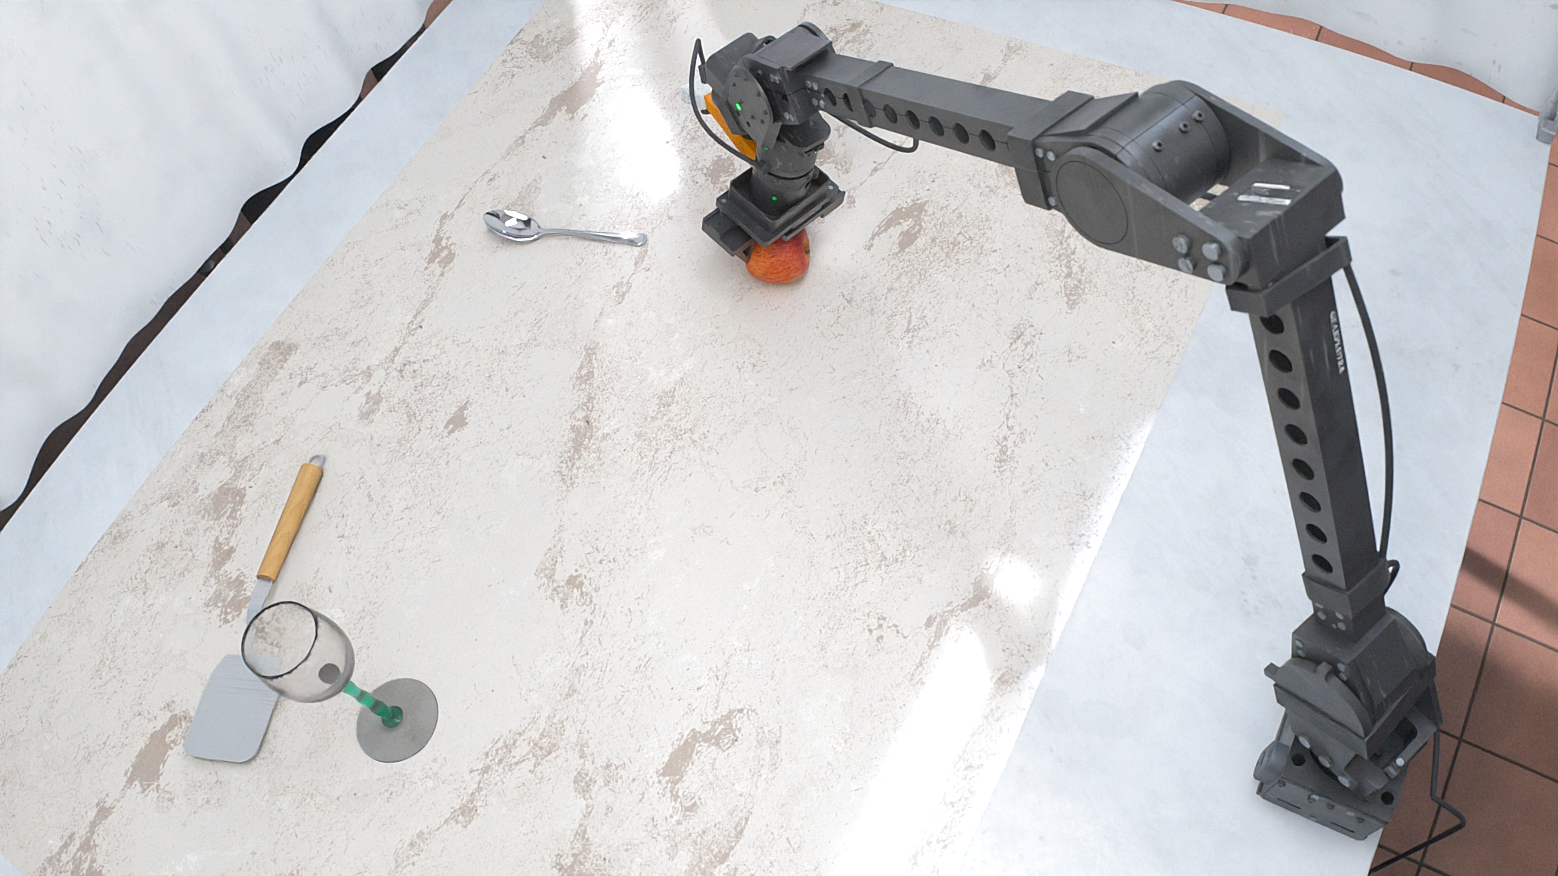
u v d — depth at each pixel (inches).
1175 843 34.36
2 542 45.39
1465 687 65.80
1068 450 41.19
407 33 56.94
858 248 46.93
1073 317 43.94
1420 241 43.73
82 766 39.98
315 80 52.97
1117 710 36.55
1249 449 40.40
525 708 39.03
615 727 38.30
